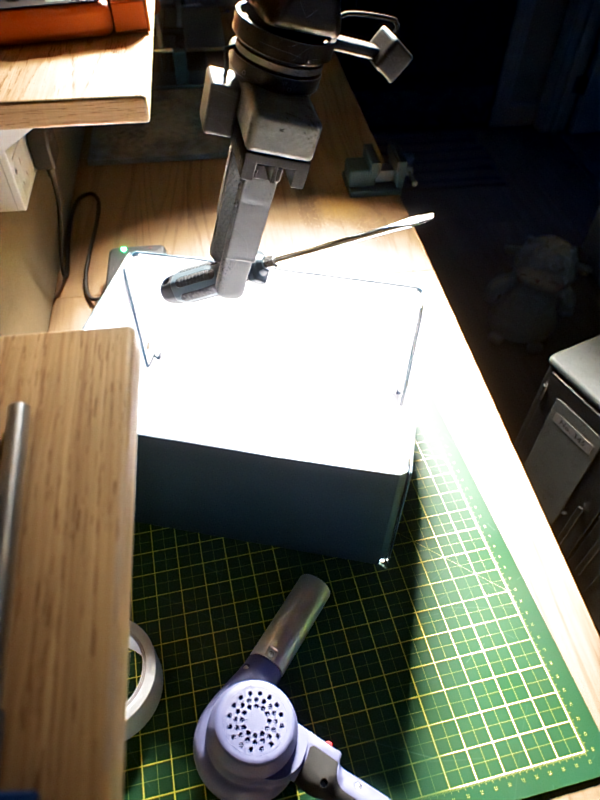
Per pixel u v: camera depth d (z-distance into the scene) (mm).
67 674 184
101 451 237
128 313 758
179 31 1441
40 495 224
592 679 597
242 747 468
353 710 573
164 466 591
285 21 385
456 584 654
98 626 193
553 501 1102
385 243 1059
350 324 760
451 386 845
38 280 889
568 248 1869
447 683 589
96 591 201
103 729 175
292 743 481
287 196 1153
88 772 168
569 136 3117
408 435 620
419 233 2553
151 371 849
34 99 436
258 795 485
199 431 781
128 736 551
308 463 543
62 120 446
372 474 538
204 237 1065
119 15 504
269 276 730
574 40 2820
